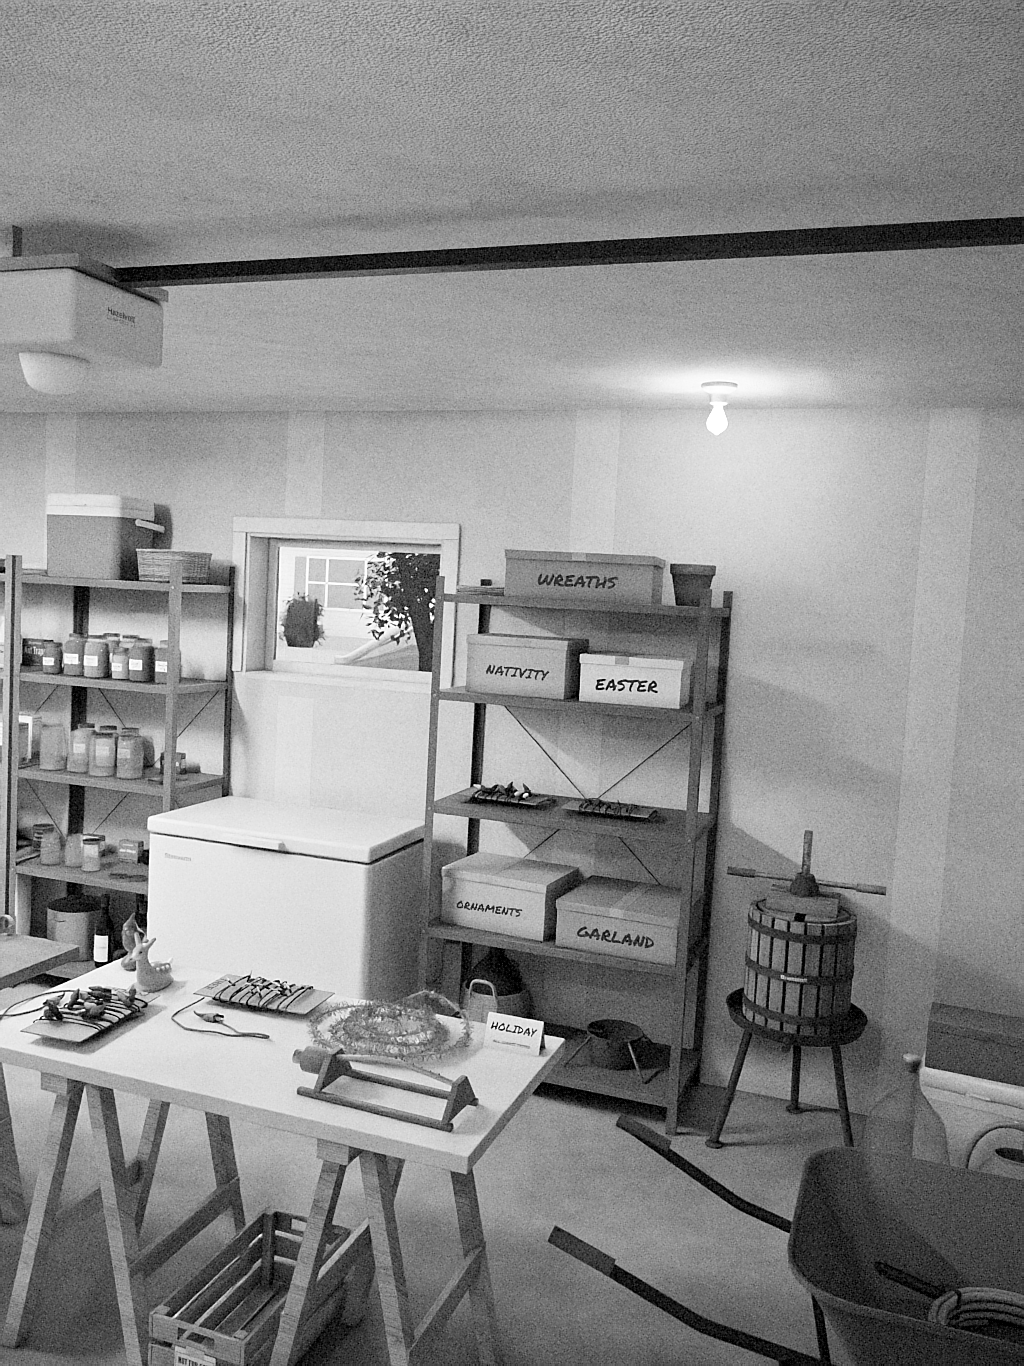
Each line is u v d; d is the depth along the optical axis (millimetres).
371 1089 2288
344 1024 2552
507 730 4332
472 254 2040
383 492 4459
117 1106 3722
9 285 2239
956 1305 2236
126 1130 3566
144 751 4912
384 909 4006
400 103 1599
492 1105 2245
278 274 2179
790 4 1281
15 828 4662
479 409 4288
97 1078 2316
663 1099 3728
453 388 3865
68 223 2238
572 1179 3411
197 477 4748
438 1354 2602
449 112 1620
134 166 1903
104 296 2280
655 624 4114
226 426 4687
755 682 4003
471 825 4397
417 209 2046
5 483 5095
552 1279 2909
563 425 4194
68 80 1581
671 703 3751
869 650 3866
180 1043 2463
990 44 1347
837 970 3525
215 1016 2591
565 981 4303
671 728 4114
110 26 1417
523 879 3940
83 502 4549
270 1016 2641
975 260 2170
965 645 3761
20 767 4729
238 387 4077
